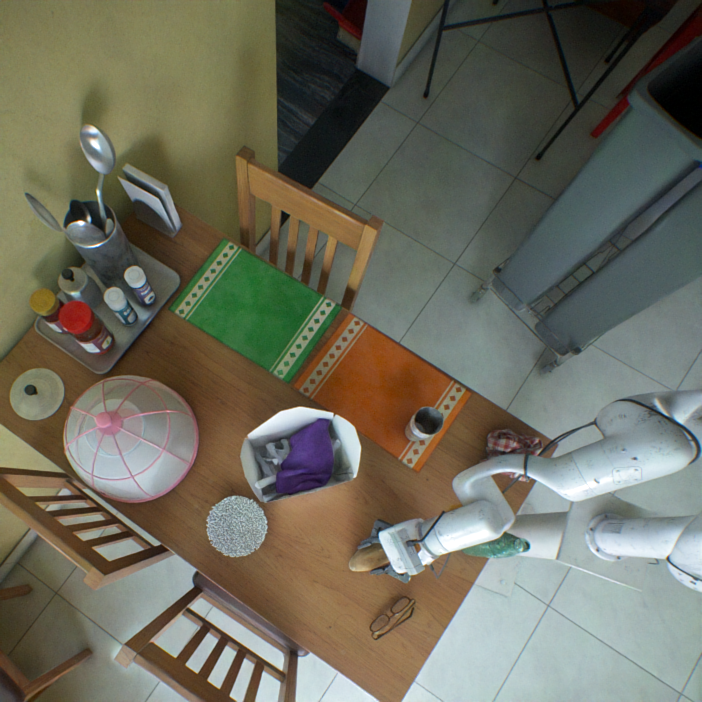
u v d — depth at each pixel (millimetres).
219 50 1053
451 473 969
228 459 976
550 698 1588
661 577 1663
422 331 1845
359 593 924
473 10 2133
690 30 1606
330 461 897
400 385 1003
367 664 899
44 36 728
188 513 955
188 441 984
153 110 987
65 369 1015
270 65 1240
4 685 1179
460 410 992
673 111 1301
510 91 2054
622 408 611
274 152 1520
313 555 938
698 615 1639
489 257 1906
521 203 1952
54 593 1660
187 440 915
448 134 2017
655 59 1880
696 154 988
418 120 2031
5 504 805
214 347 1024
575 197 1261
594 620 1636
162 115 1016
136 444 921
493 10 2132
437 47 1850
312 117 2037
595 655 1614
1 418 995
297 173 1985
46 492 1574
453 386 1002
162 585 1664
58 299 940
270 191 970
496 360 1821
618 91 2048
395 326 1849
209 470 972
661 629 1630
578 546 999
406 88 2062
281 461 920
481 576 1654
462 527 696
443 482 965
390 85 2056
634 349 1827
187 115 1081
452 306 1865
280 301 1041
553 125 2020
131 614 1645
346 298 1135
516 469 679
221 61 1077
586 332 1524
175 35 930
